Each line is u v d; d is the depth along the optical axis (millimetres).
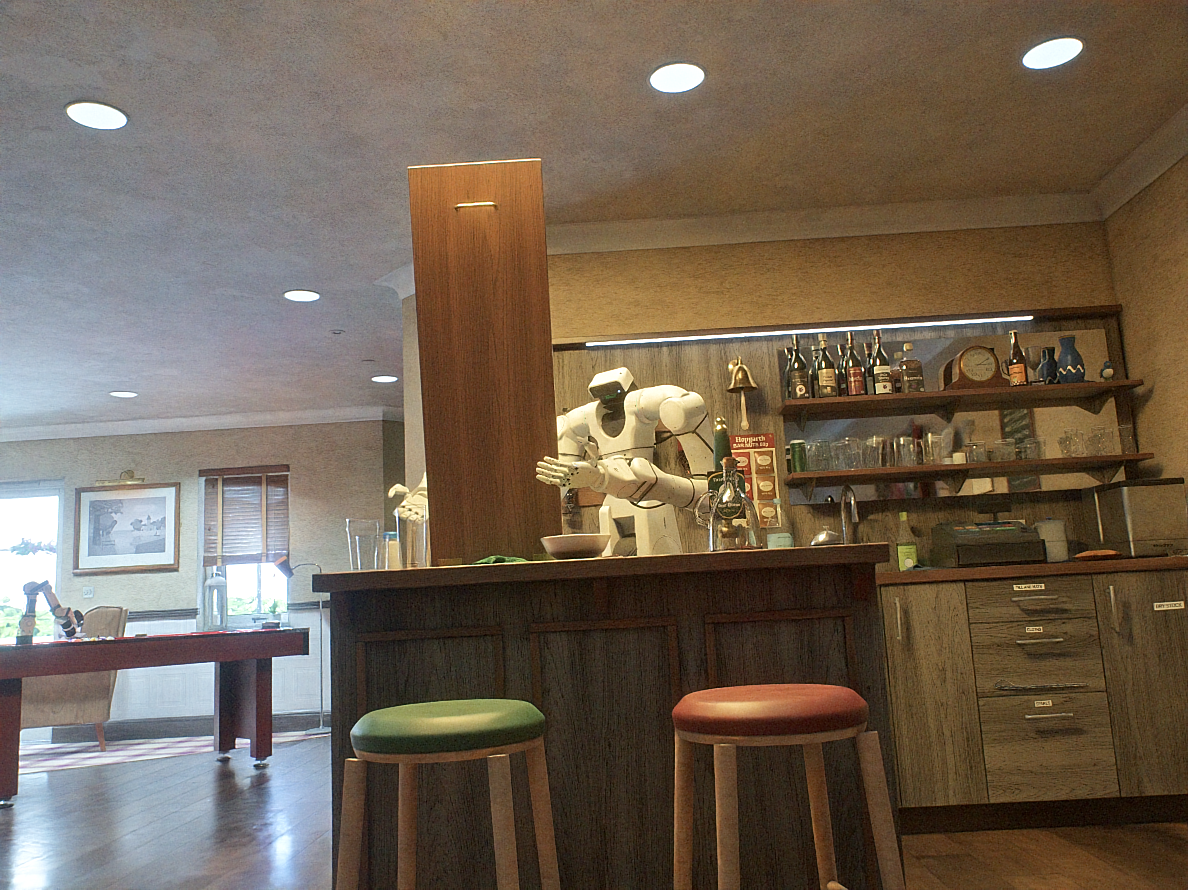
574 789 2058
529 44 2869
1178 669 3390
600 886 2026
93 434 7833
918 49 3007
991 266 4251
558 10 2713
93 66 2863
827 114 3387
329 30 2749
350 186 3754
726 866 1539
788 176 3875
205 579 7792
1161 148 3730
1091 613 3429
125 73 2908
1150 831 3255
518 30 2797
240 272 4616
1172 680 3385
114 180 3599
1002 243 4266
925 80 3194
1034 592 3447
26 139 3265
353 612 2127
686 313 4261
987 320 4116
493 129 3367
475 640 2113
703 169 3771
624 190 3925
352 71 2962
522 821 2051
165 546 7671
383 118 3253
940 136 3599
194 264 4482
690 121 3385
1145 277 3962
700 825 2039
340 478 7722
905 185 4023
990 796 3343
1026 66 3134
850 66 3084
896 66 3099
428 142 3436
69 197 3720
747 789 2047
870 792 1612
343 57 2885
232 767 5785
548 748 2073
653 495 2590
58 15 2617
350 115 3222
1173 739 3354
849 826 2029
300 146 3415
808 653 2087
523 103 3204
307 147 3425
